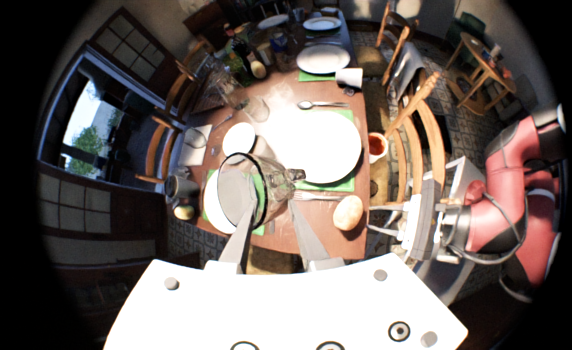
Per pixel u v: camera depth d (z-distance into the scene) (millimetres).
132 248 1003
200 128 644
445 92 1128
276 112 565
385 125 781
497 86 578
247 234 95
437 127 327
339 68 530
